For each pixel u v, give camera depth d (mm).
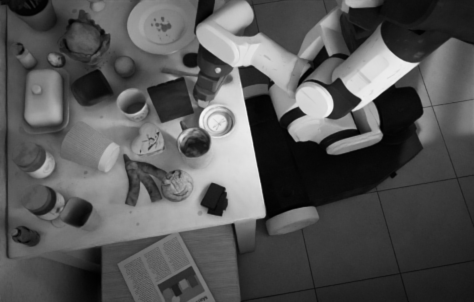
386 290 1767
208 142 1141
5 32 1321
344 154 1774
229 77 1243
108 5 1337
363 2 793
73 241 1111
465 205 1869
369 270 1794
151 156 1179
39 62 1279
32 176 1136
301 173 1753
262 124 1801
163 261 1370
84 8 1336
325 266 1803
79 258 1360
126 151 1185
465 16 649
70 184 1159
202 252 1383
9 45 1300
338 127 1574
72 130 1099
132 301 1341
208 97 1109
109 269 1373
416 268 1792
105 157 1104
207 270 1365
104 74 1262
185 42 1268
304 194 1703
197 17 993
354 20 929
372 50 758
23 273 1183
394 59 738
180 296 1335
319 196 1722
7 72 1272
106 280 1363
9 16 1333
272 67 929
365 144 1671
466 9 642
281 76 924
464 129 1978
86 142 1100
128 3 1338
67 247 1107
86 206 1098
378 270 1793
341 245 1828
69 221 1061
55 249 1106
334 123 1554
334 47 1170
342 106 851
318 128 1379
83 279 1616
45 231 1121
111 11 1330
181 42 1270
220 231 1403
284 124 1360
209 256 1378
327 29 1191
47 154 1125
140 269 1364
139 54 1280
